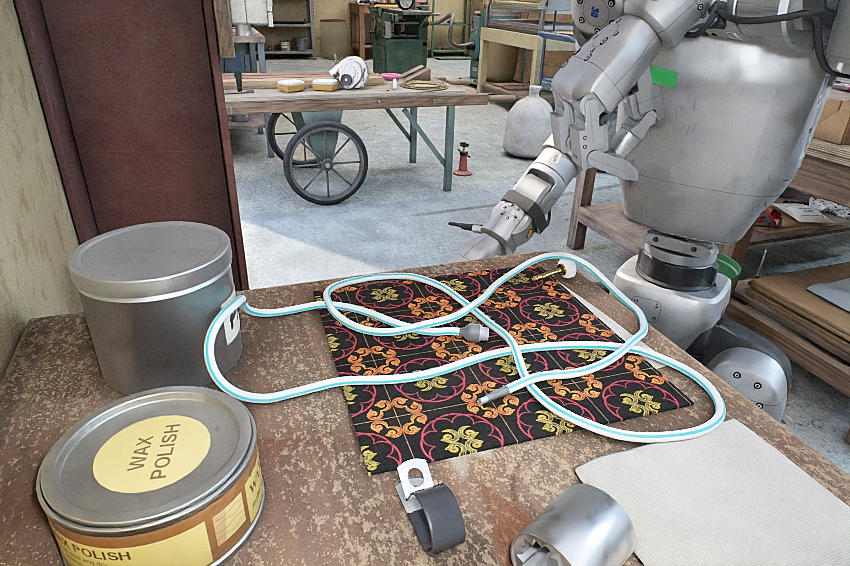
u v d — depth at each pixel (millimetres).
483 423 419
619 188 3603
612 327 549
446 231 2881
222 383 420
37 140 651
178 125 807
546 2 4798
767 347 688
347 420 422
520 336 526
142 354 418
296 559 318
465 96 3219
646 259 721
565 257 626
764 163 581
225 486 298
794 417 1676
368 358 488
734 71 552
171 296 405
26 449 386
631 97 513
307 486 365
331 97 2973
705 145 598
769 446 402
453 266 661
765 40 455
